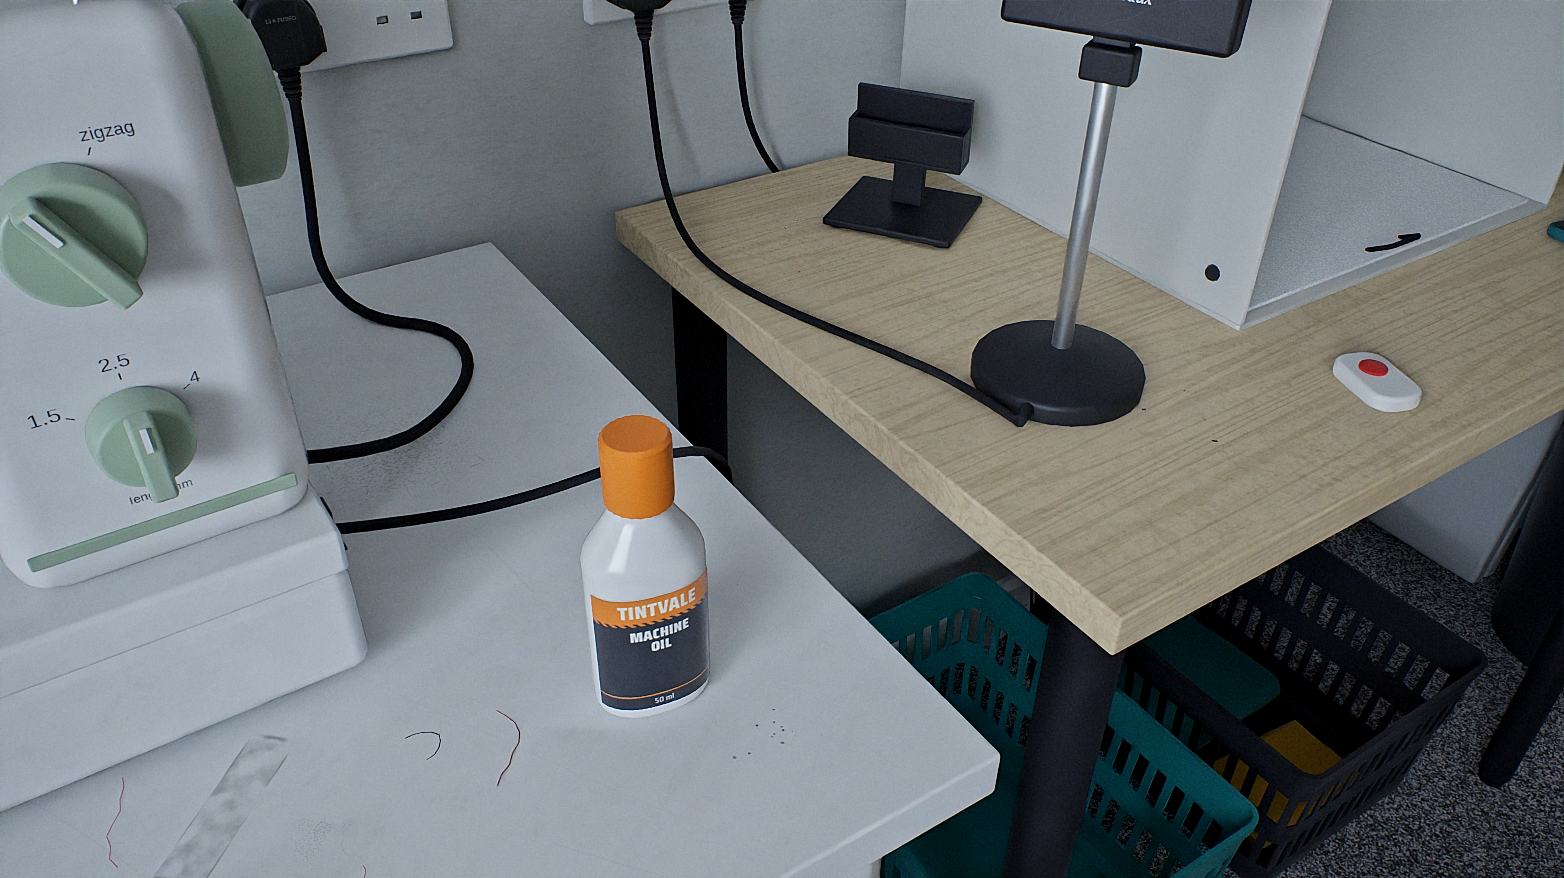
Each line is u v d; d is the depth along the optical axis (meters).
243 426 0.446
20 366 0.391
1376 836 1.339
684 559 0.464
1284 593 1.464
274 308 0.786
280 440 0.460
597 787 0.476
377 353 0.742
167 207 0.393
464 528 0.605
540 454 0.658
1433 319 0.798
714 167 0.974
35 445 0.406
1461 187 0.963
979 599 1.371
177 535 0.453
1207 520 0.620
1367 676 1.393
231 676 0.479
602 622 0.471
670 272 0.865
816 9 0.953
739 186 0.959
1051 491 0.638
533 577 0.576
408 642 0.539
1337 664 1.424
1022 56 0.869
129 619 0.441
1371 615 1.370
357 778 0.477
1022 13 0.616
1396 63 1.011
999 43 0.885
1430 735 1.314
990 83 0.906
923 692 0.520
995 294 0.817
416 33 0.781
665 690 0.497
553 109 0.871
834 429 1.215
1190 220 0.786
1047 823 0.720
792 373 0.756
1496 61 0.943
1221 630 1.562
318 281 0.837
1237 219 0.754
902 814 0.470
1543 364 0.753
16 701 0.432
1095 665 0.640
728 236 0.884
